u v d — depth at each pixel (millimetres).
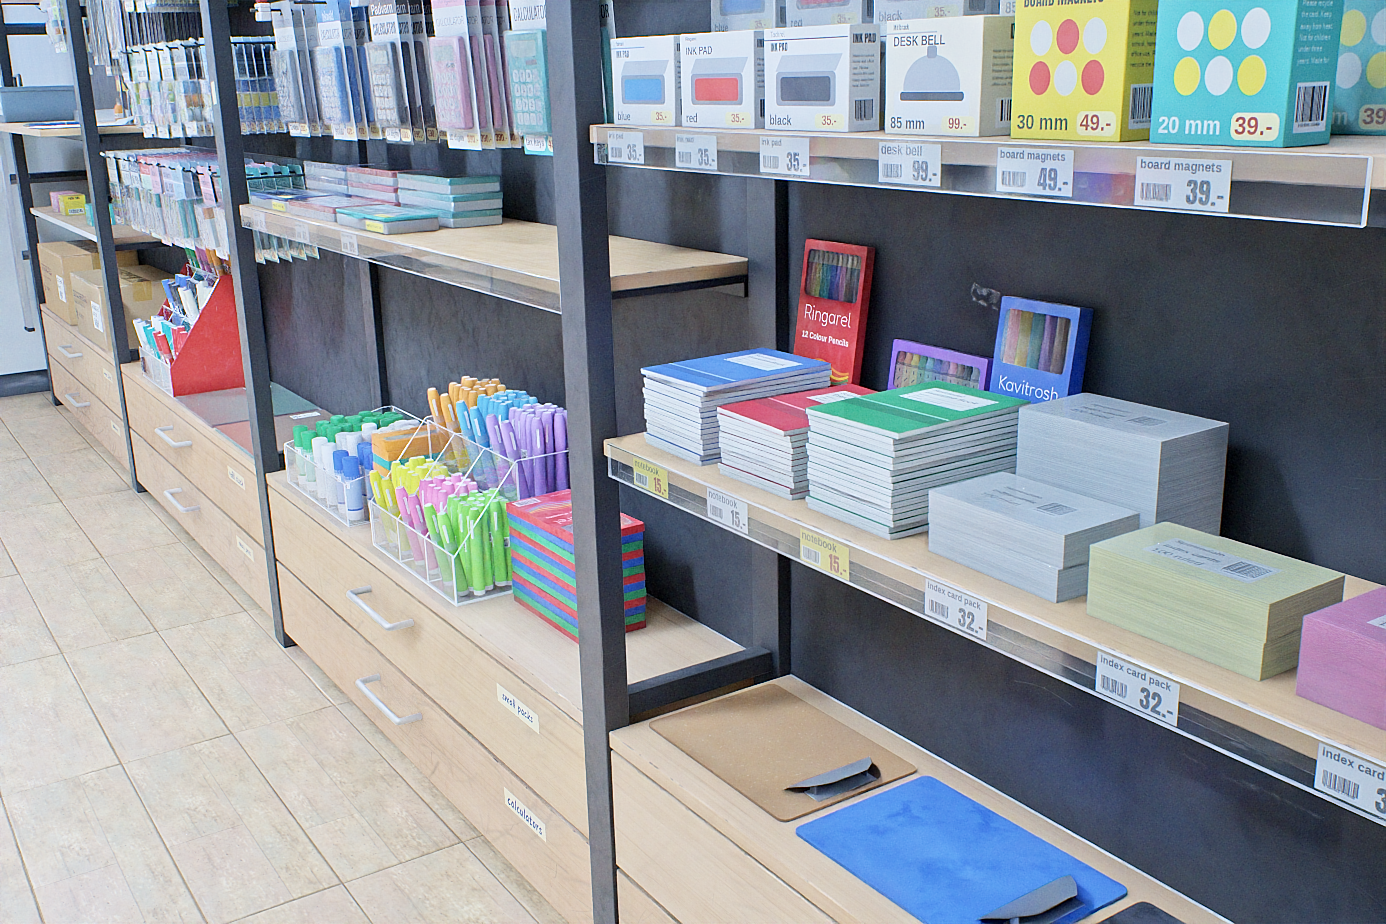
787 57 1024
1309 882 1014
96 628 2606
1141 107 790
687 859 1327
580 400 1338
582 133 1255
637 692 1450
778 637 1526
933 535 1001
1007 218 1150
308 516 2220
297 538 2294
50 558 3000
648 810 1378
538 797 1617
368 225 1818
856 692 1446
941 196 1211
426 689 1880
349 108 1929
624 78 1221
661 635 1661
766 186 1398
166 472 3119
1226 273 983
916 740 1375
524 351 1978
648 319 1670
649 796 1371
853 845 1198
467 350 2150
